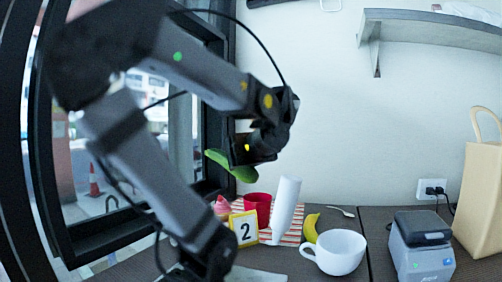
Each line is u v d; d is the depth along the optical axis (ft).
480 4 1.104
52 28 0.629
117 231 1.200
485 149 0.742
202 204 0.686
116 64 0.418
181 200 0.611
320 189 2.332
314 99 2.330
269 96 1.001
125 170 0.482
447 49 1.544
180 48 0.600
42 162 0.658
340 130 2.219
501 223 0.504
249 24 2.628
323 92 2.281
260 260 1.257
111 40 0.397
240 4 2.673
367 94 2.066
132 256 1.139
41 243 0.557
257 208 1.671
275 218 1.400
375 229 1.495
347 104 2.172
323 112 2.293
